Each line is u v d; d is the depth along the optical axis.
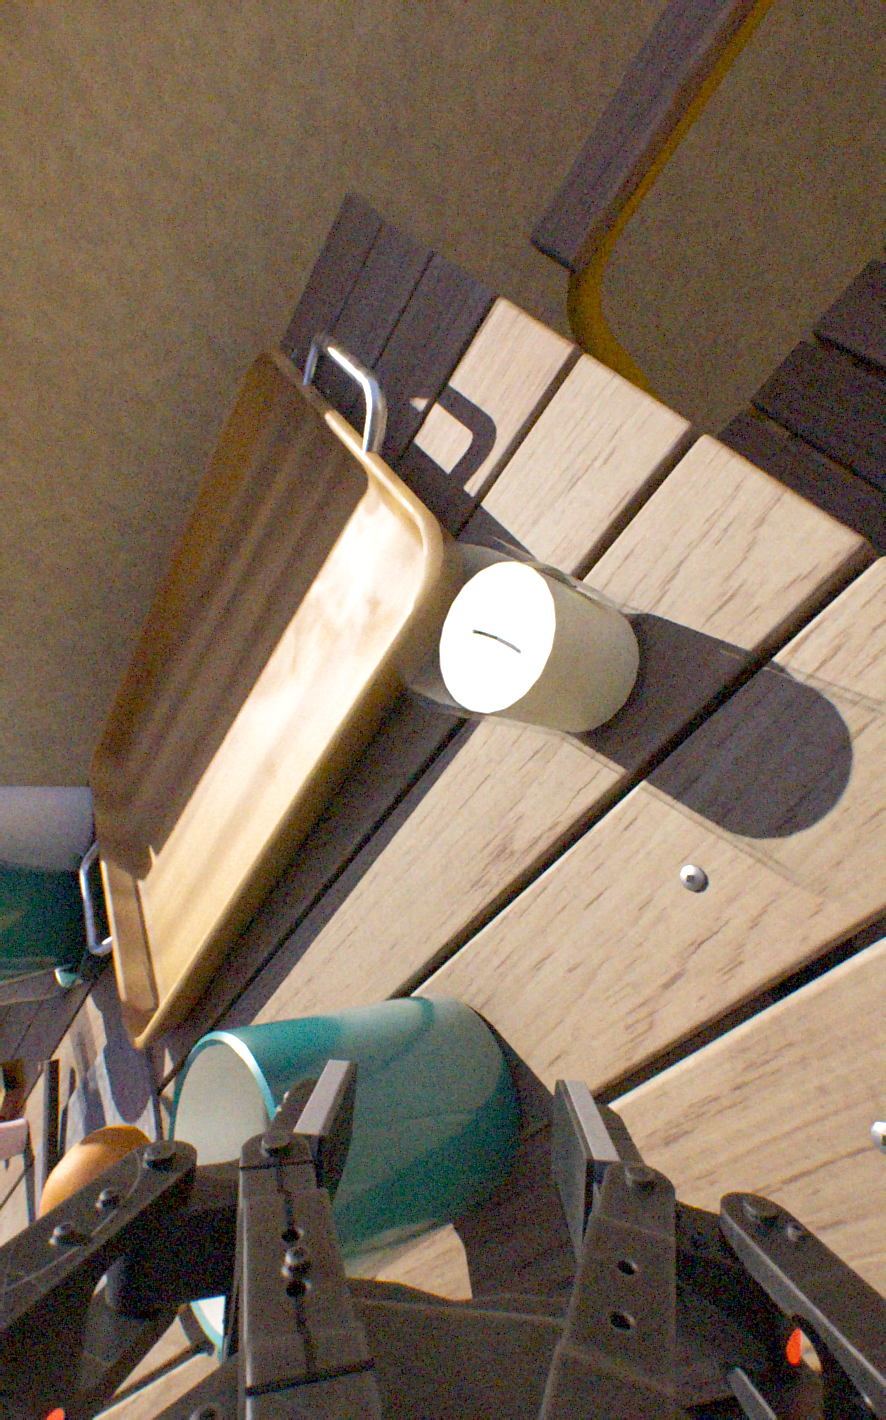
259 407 0.440
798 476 0.461
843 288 0.754
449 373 0.314
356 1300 0.080
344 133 0.463
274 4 0.405
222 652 0.456
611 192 0.334
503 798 0.250
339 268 0.410
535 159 0.525
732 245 0.654
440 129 0.484
